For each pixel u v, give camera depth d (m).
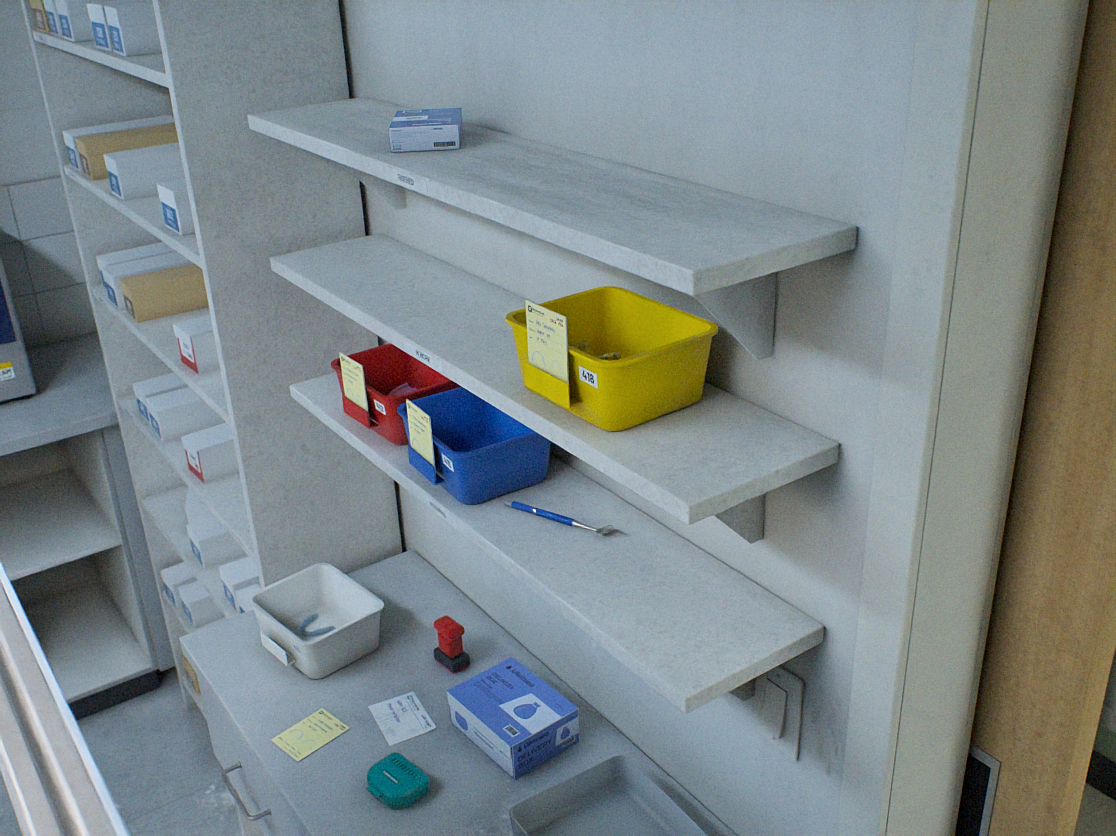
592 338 1.313
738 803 1.456
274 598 1.903
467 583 1.986
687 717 1.501
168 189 1.886
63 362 3.098
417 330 1.447
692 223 1.045
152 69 1.716
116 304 2.438
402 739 1.666
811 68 1.012
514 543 1.388
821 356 1.104
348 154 1.412
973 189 0.919
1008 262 0.983
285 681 1.802
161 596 2.962
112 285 2.416
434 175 1.265
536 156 1.328
